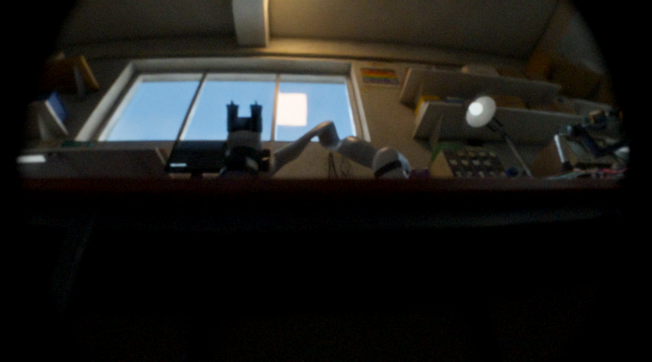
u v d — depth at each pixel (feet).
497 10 6.602
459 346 2.839
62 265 0.998
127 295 2.102
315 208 1.305
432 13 6.714
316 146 4.609
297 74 6.539
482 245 1.548
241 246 1.343
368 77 6.095
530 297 3.220
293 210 1.289
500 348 2.826
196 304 2.347
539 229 1.432
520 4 6.421
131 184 1.174
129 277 1.707
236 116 2.259
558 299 3.203
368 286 2.084
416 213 1.332
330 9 6.573
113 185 1.162
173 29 6.631
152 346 2.597
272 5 6.405
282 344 2.759
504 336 2.912
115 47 6.371
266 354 2.684
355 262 1.621
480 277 2.159
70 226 1.113
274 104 5.767
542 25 6.859
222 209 1.262
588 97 6.664
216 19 6.556
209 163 3.550
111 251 1.349
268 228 1.220
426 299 2.670
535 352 2.783
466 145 4.935
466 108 3.409
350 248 1.441
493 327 2.978
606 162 3.184
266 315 2.929
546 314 3.077
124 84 5.740
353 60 6.533
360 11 6.644
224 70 6.444
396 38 7.265
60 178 1.155
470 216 1.344
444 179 1.338
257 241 1.305
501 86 5.316
